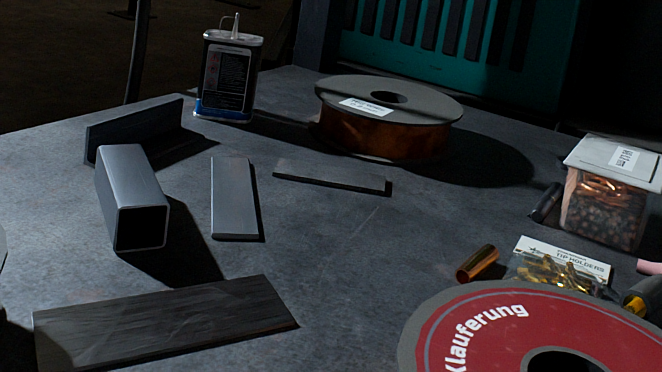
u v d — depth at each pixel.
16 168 0.580
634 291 0.508
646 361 0.370
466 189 0.717
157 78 1.583
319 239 0.555
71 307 0.405
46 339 0.373
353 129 0.765
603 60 1.210
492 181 0.753
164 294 0.437
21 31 1.779
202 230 0.535
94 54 1.688
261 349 0.404
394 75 1.267
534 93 1.159
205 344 0.400
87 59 1.634
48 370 0.349
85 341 0.378
